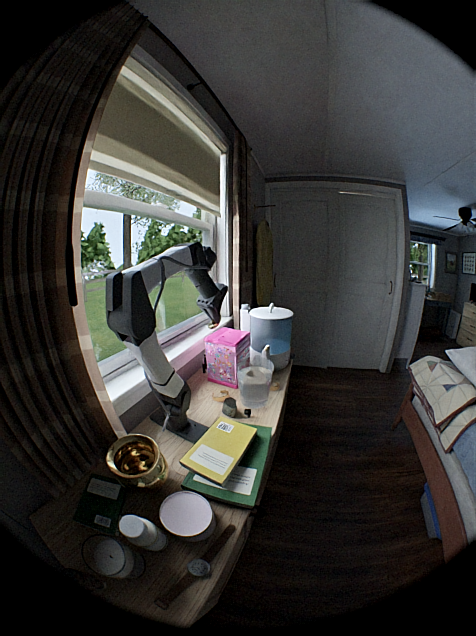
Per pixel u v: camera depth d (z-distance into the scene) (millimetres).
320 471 824
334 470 809
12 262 133
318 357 2052
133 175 411
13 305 134
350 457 876
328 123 819
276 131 1007
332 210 1683
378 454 829
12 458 96
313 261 1868
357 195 1581
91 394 264
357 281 1788
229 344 653
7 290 123
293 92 596
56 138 126
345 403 1427
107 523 138
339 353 1997
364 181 1474
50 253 185
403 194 1348
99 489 207
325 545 352
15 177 93
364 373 1851
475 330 1620
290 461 935
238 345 667
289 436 1152
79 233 229
